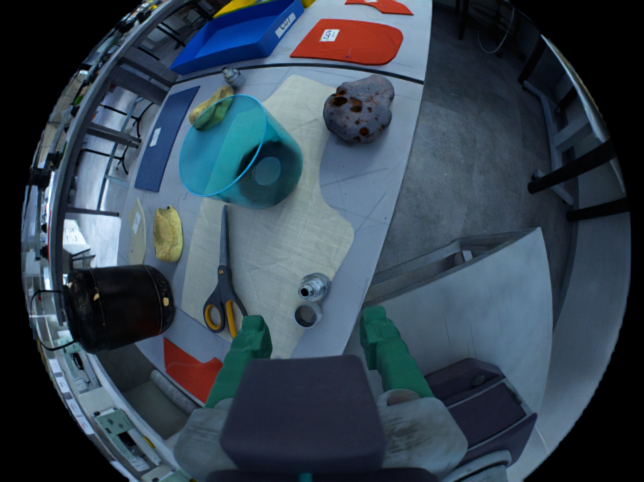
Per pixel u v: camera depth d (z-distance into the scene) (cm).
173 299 37.2
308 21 31.5
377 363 12.4
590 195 50.5
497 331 32.2
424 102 95.1
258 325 14.9
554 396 40.7
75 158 23.2
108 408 51.8
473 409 22.6
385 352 11.8
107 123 191.0
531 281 30.5
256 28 34.2
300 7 29.2
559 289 75.5
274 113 32.3
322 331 30.6
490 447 12.8
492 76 82.4
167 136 38.2
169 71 37.9
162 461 53.2
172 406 128.2
